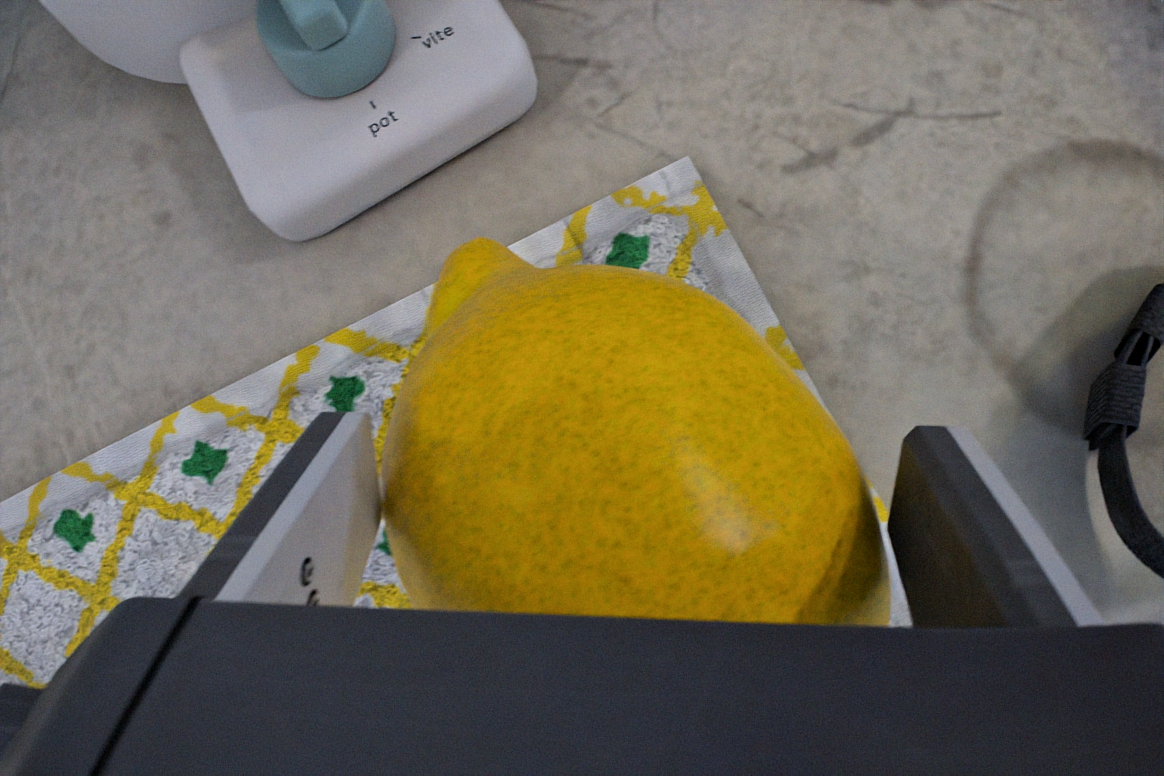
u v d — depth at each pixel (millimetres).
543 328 137
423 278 219
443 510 132
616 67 224
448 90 201
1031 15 211
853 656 74
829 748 66
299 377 213
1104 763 62
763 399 135
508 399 131
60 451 223
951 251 202
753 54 219
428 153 211
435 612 79
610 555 122
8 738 83
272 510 115
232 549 107
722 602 122
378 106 202
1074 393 191
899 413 196
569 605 123
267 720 69
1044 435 190
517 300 144
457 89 202
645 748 66
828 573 128
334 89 199
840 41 217
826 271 205
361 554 141
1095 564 183
